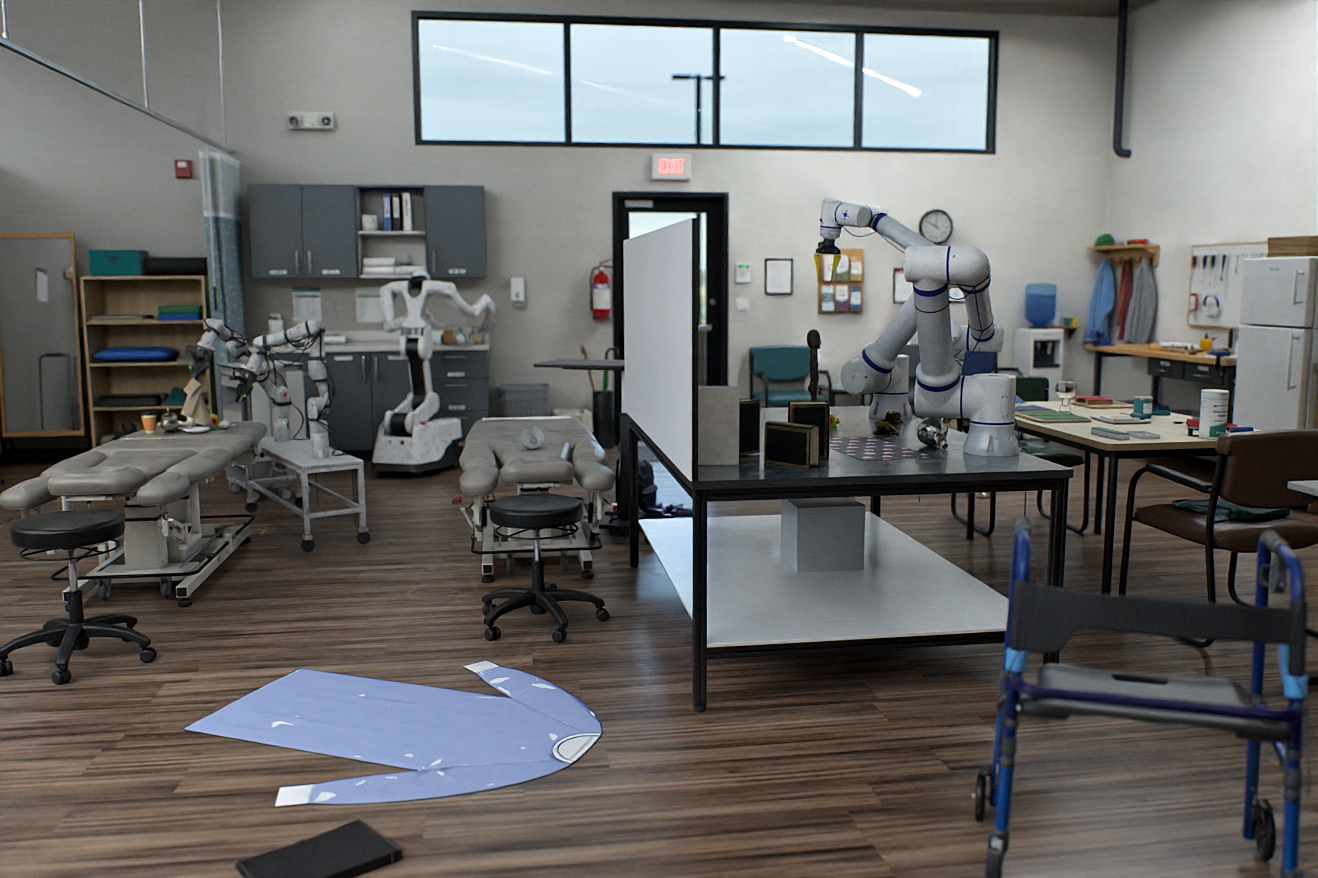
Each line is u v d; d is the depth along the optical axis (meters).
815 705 3.605
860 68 9.205
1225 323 8.126
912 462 3.765
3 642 4.234
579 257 9.063
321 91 8.570
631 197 9.154
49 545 3.782
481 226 8.575
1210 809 2.868
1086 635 4.297
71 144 8.342
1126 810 2.869
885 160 9.345
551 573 5.250
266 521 6.401
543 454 5.158
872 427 4.664
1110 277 9.561
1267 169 7.659
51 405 8.272
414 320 7.974
